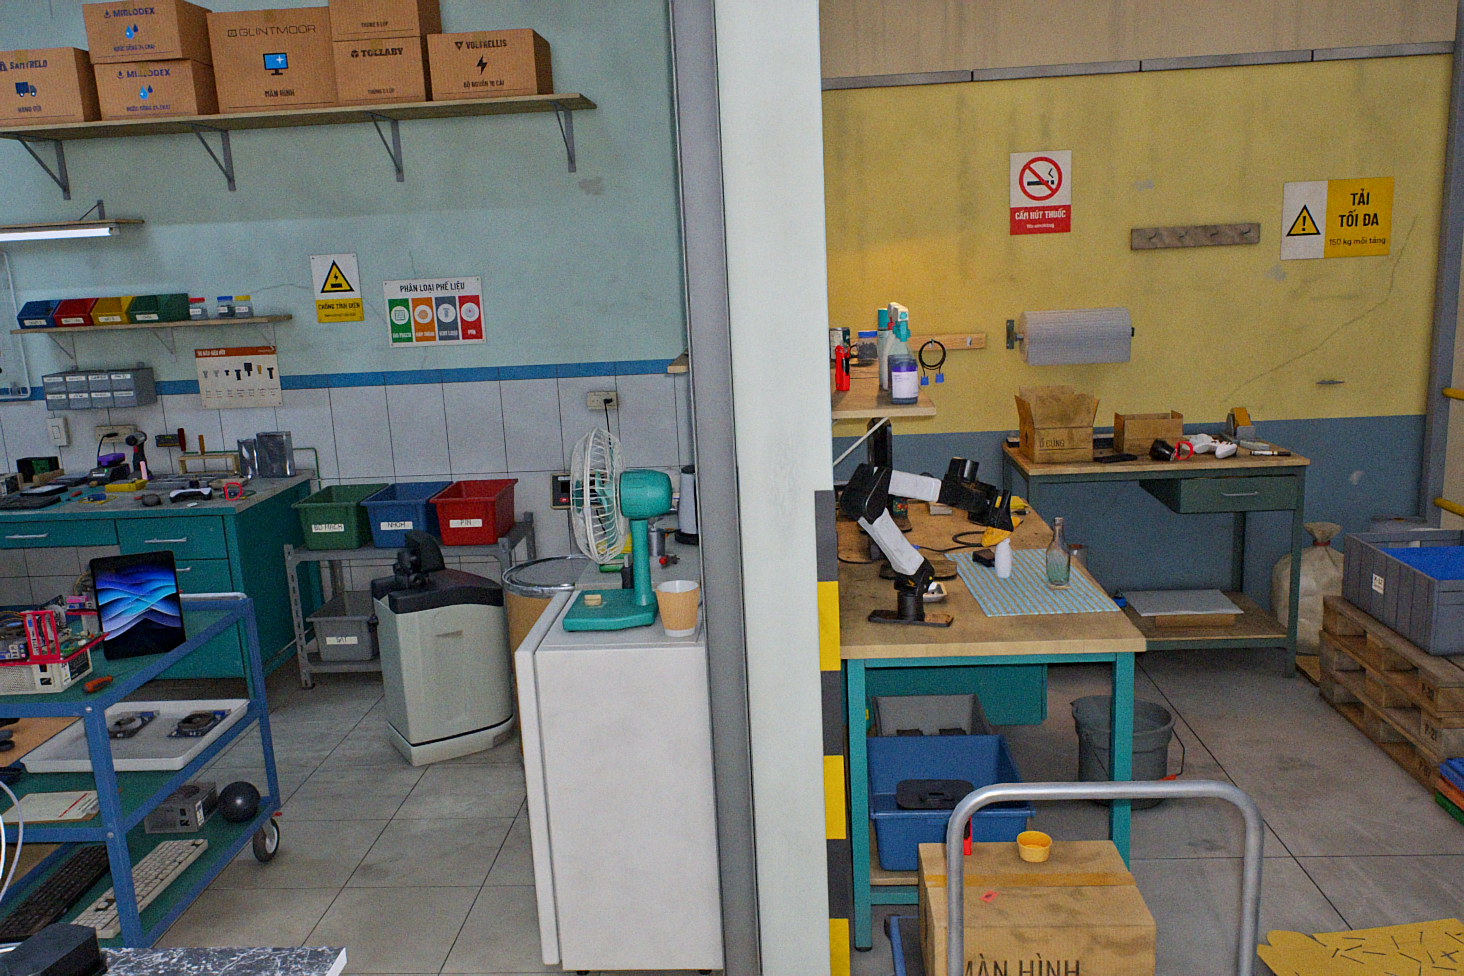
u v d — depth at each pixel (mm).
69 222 4748
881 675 3771
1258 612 4699
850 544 3596
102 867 3110
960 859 1764
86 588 3095
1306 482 4883
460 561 5183
